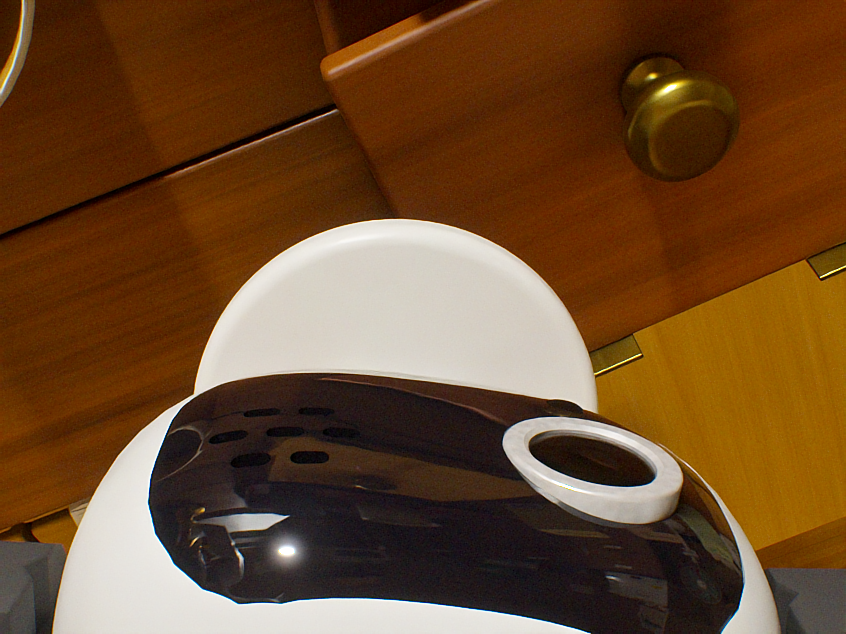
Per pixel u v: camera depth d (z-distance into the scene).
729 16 0.228
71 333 0.318
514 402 0.121
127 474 0.108
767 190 0.256
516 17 0.221
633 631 0.098
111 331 0.320
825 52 0.237
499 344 0.193
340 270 0.188
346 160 0.301
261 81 0.284
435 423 0.112
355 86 0.223
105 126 0.284
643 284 0.266
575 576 0.098
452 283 0.189
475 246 0.189
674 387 0.652
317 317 0.190
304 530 0.098
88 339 0.320
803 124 0.247
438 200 0.242
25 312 0.312
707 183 0.252
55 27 0.267
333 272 0.188
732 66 0.235
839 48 0.237
